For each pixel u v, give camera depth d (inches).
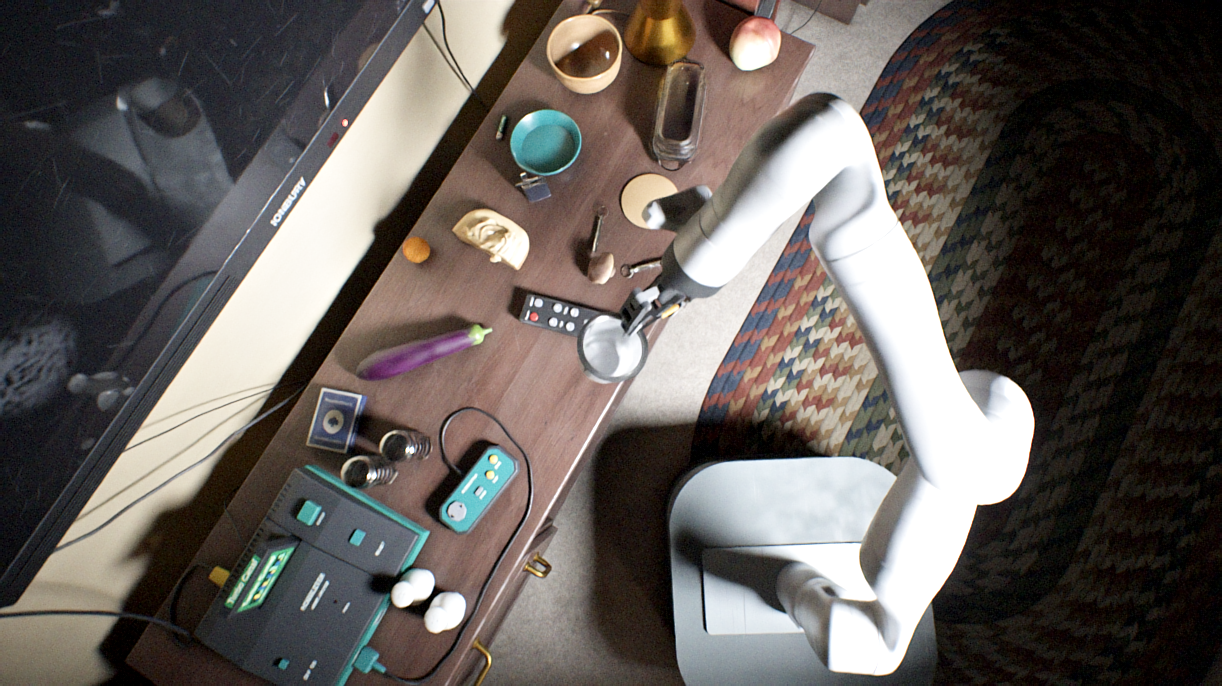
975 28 65.16
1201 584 53.37
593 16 39.76
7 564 22.89
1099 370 57.48
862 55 65.59
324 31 23.58
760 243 22.87
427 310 39.78
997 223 60.96
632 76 42.24
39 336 19.61
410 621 36.03
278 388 41.50
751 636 43.95
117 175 19.25
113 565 35.76
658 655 55.08
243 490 38.16
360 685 35.50
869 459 57.15
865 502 45.29
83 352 21.28
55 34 15.98
